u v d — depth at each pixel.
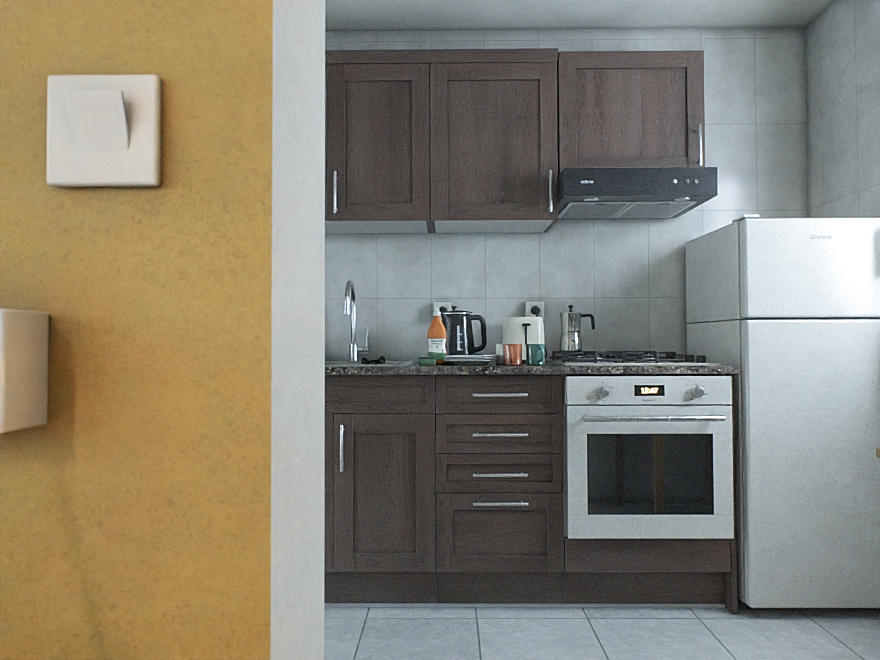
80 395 0.470
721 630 2.264
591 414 2.380
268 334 0.470
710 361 2.700
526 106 2.714
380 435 2.437
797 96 3.026
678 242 3.016
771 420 2.366
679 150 2.702
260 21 0.476
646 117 2.707
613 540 2.409
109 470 0.469
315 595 0.620
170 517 0.467
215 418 0.469
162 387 0.470
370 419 2.432
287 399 0.515
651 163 2.694
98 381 0.470
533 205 2.695
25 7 0.478
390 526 2.428
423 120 2.710
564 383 2.446
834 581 2.348
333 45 3.059
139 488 0.468
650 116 2.707
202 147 0.474
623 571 2.406
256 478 0.467
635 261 3.016
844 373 2.367
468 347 2.750
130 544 0.467
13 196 0.475
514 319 2.666
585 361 2.488
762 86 3.029
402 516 2.429
